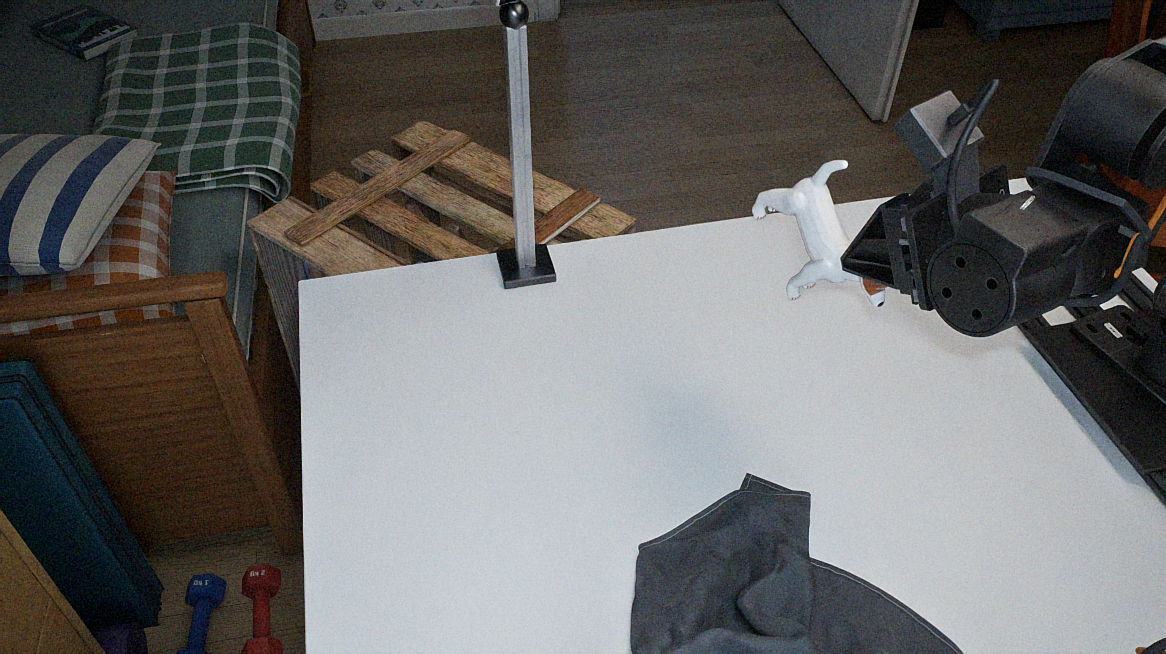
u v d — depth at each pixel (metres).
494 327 1.012
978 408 0.928
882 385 0.951
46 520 1.390
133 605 1.577
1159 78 0.511
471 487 0.858
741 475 0.868
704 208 2.520
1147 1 1.653
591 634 0.753
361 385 0.950
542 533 0.822
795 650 0.687
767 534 0.783
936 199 0.630
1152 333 0.898
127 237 1.482
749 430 0.908
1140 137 0.505
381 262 1.390
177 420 1.456
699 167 2.661
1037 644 0.747
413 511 0.839
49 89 2.030
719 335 1.003
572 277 1.072
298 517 1.676
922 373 0.963
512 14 0.853
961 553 0.808
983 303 0.536
